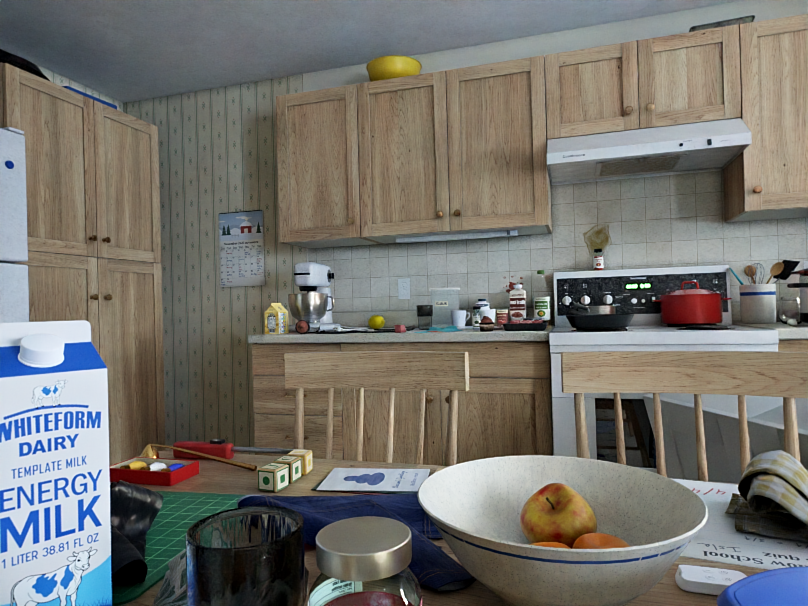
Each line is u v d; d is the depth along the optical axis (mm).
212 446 1019
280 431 2579
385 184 2733
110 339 2873
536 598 432
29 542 409
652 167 2514
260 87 3289
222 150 3365
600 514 581
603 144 2334
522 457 638
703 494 773
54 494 421
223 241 3356
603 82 2439
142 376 3076
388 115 2729
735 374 1040
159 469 927
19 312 2045
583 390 1109
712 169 2590
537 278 2821
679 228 2631
